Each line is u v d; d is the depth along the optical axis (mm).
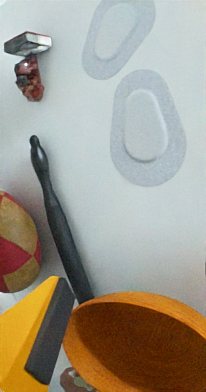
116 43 203
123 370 150
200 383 112
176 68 181
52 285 55
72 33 228
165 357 151
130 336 168
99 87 210
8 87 264
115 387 134
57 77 232
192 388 113
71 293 59
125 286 186
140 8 197
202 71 172
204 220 164
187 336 148
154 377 140
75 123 218
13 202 211
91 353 156
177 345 151
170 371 139
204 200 165
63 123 224
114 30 205
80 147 214
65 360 209
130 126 192
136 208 188
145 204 185
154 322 163
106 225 198
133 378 143
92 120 211
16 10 273
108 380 140
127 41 200
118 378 143
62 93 227
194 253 164
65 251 197
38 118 239
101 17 214
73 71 224
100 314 165
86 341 160
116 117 200
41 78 241
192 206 169
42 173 216
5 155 259
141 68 194
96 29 215
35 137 226
